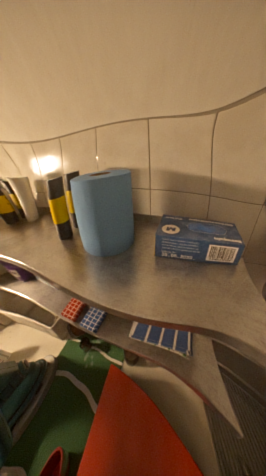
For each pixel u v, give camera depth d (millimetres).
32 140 531
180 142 376
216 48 280
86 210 315
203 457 518
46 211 719
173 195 472
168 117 346
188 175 422
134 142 420
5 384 475
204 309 222
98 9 318
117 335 454
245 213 403
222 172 375
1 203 558
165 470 421
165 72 306
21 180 520
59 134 475
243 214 408
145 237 454
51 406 587
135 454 430
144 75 319
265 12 264
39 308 905
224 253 308
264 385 816
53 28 358
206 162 379
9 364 474
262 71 276
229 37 274
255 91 284
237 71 281
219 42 278
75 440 539
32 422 579
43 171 599
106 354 670
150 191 493
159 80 314
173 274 315
